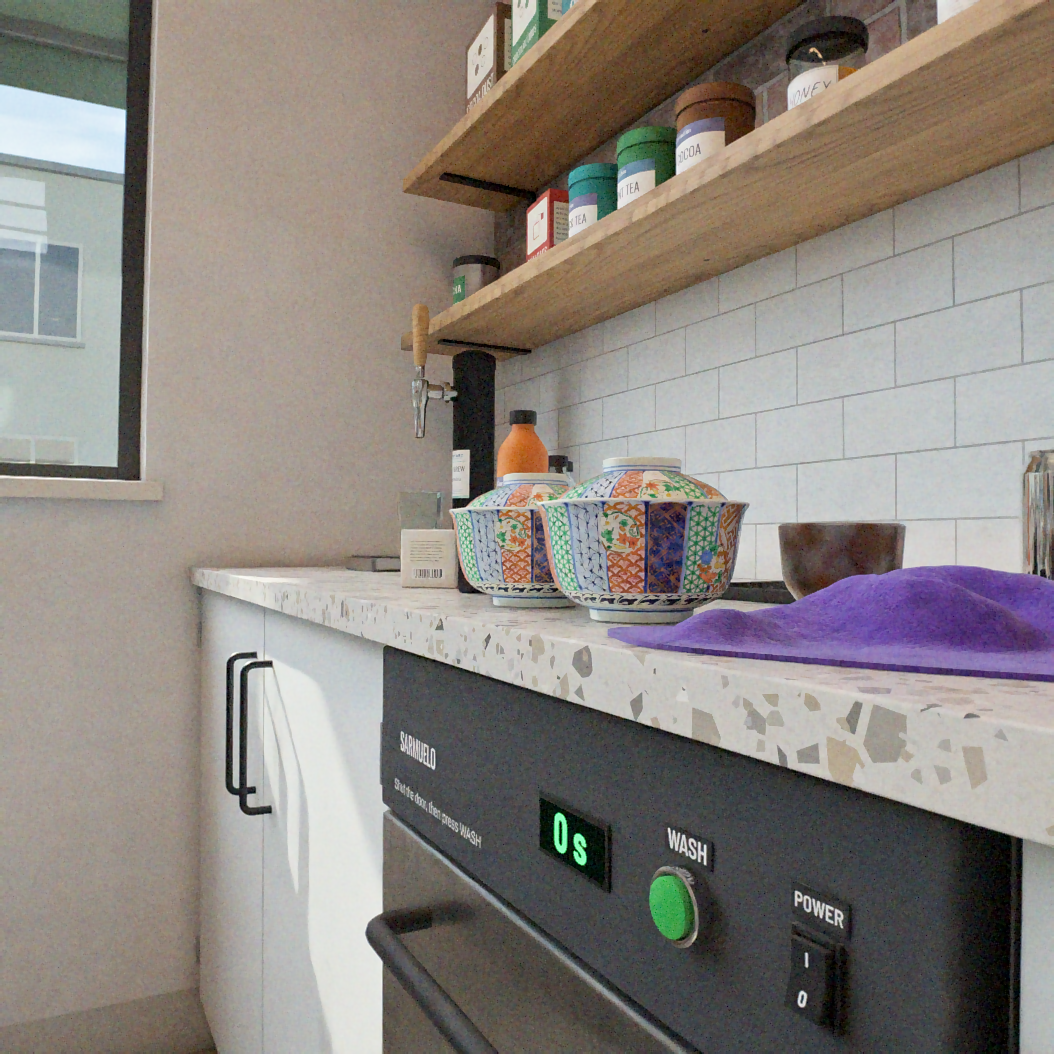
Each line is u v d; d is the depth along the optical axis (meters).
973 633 0.354
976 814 0.233
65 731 1.505
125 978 1.543
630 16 1.156
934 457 0.936
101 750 1.532
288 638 1.006
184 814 1.596
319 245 1.734
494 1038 0.505
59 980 1.492
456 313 1.505
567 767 0.438
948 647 0.354
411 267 1.827
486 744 0.520
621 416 1.459
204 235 1.629
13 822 1.464
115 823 1.541
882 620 0.374
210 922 1.484
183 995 1.588
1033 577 0.370
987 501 0.881
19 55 2.828
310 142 1.728
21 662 1.475
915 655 0.342
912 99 0.745
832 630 0.386
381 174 1.798
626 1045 0.389
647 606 0.498
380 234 1.795
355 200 1.771
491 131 1.489
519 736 0.484
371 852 0.737
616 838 0.399
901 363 0.974
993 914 0.258
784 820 0.308
